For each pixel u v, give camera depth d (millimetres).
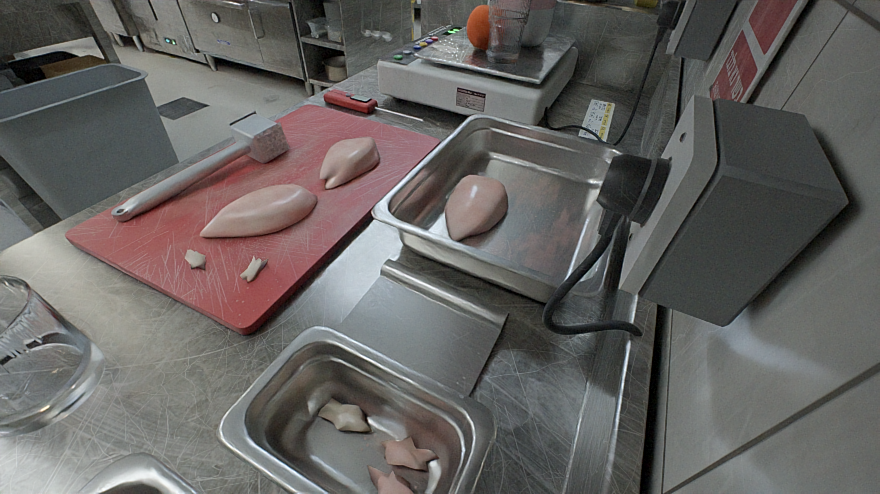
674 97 630
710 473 170
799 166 151
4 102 1369
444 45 776
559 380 360
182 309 401
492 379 358
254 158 589
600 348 366
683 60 842
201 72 3268
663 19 537
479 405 274
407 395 294
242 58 2967
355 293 426
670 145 216
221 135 2482
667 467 212
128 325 384
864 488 100
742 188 149
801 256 163
